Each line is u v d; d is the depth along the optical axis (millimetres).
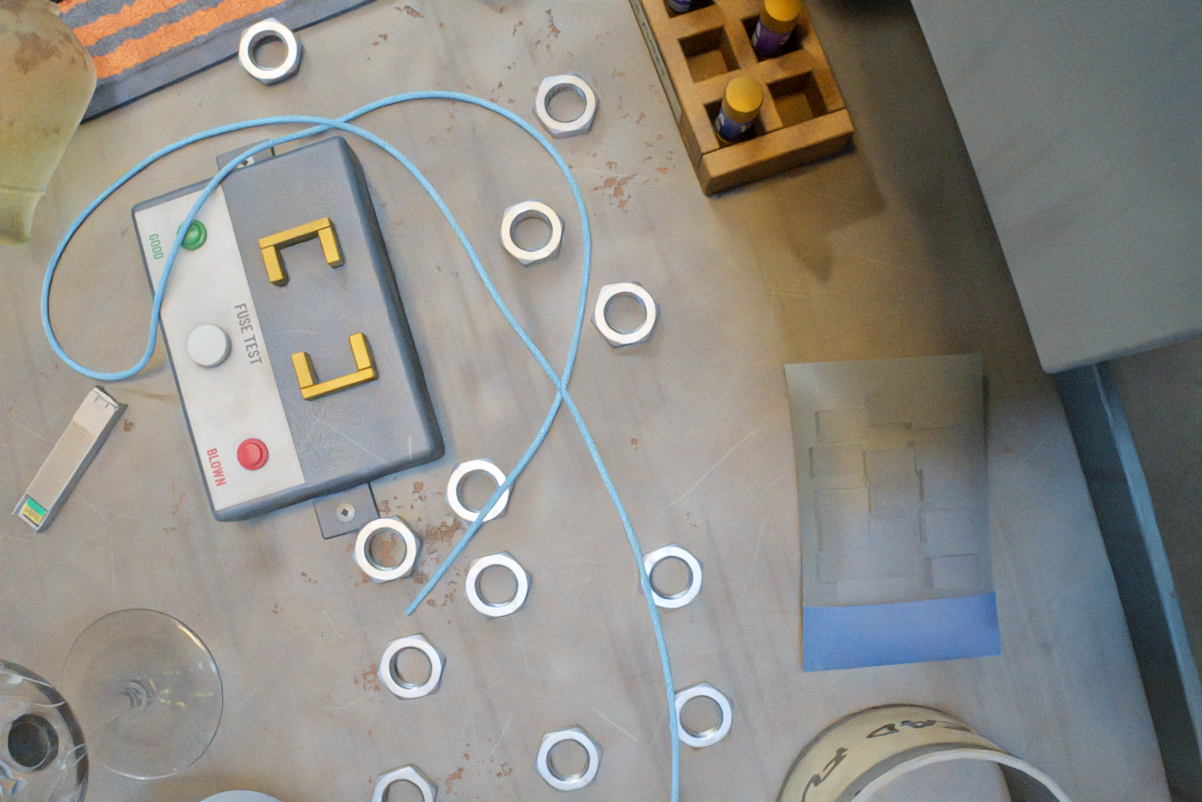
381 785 438
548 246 450
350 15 465
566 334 456
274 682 449
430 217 459
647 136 460
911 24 462
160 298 425
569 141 460
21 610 451
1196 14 142
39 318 459
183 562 452
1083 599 447
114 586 452
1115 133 176
